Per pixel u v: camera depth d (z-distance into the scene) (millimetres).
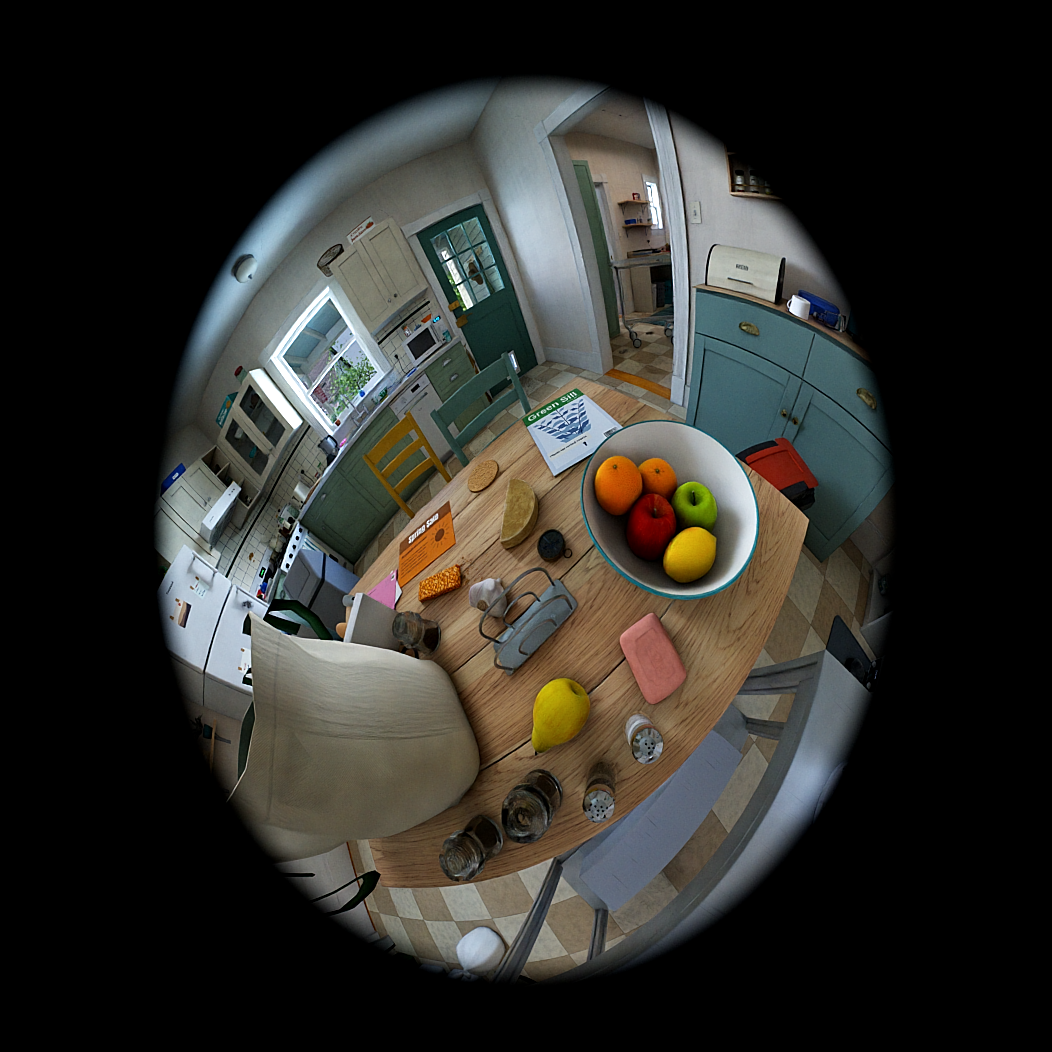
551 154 571
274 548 1394
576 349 2120
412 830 196
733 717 428
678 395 1344
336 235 735
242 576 924
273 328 811
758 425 637
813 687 99
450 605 405
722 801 348
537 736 211
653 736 139
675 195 395
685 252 610
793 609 515
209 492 582
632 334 2181
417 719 183
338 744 91
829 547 406
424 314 1714
